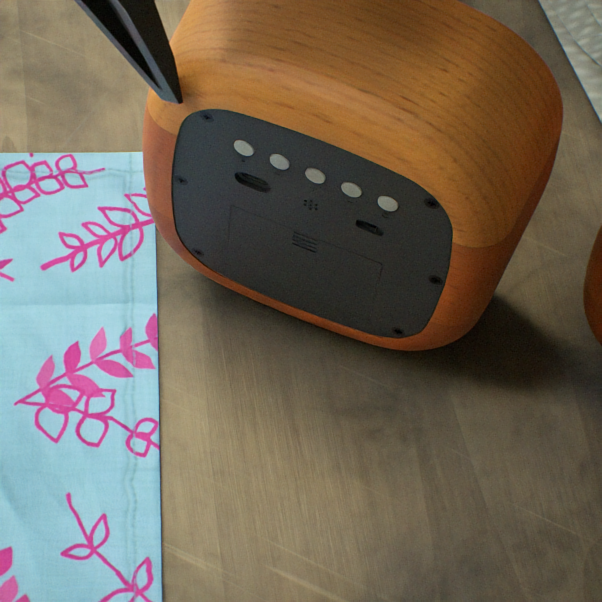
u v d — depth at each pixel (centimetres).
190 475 60.1
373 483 60.5
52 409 60.9
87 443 60.4
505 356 63.5
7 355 61.9
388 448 61.2
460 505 60.3
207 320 63.4
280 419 61.5
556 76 70.4
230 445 60.8
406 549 59.3
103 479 59.7
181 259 64.6
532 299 64.9
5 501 59.0
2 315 62.7
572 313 64.7
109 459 60.1
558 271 65.6
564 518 60.4
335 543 59.2
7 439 60.2
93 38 69.6
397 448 61.3
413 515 60.0
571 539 60.0
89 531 58.7
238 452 60.7
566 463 61.5
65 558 58.1
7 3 70.2
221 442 60.9
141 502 59.4
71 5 70.4
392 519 59.9
